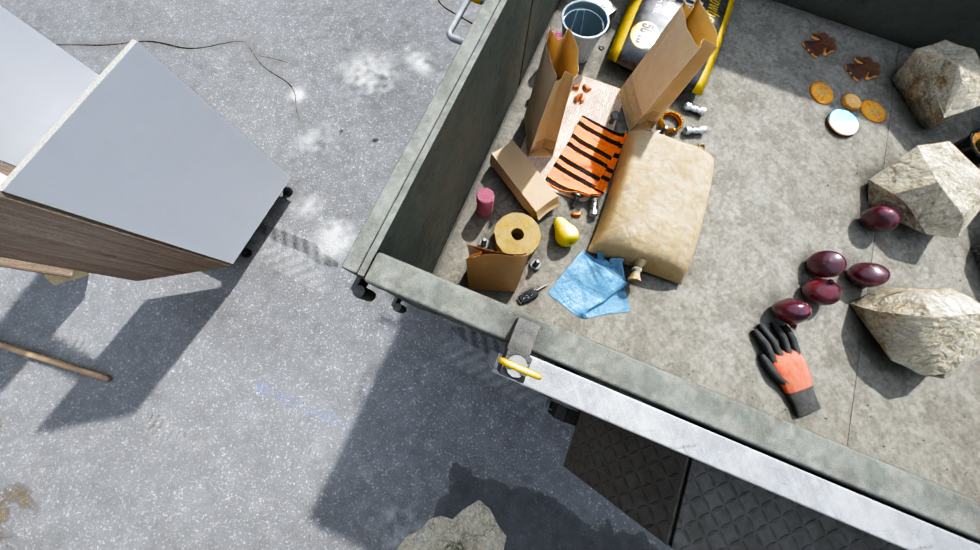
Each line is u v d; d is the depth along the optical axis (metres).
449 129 0.569
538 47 1.080
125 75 0.825
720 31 1.016
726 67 1.081
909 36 1.101
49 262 1.060
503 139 0.991
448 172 0.665
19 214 0.790
